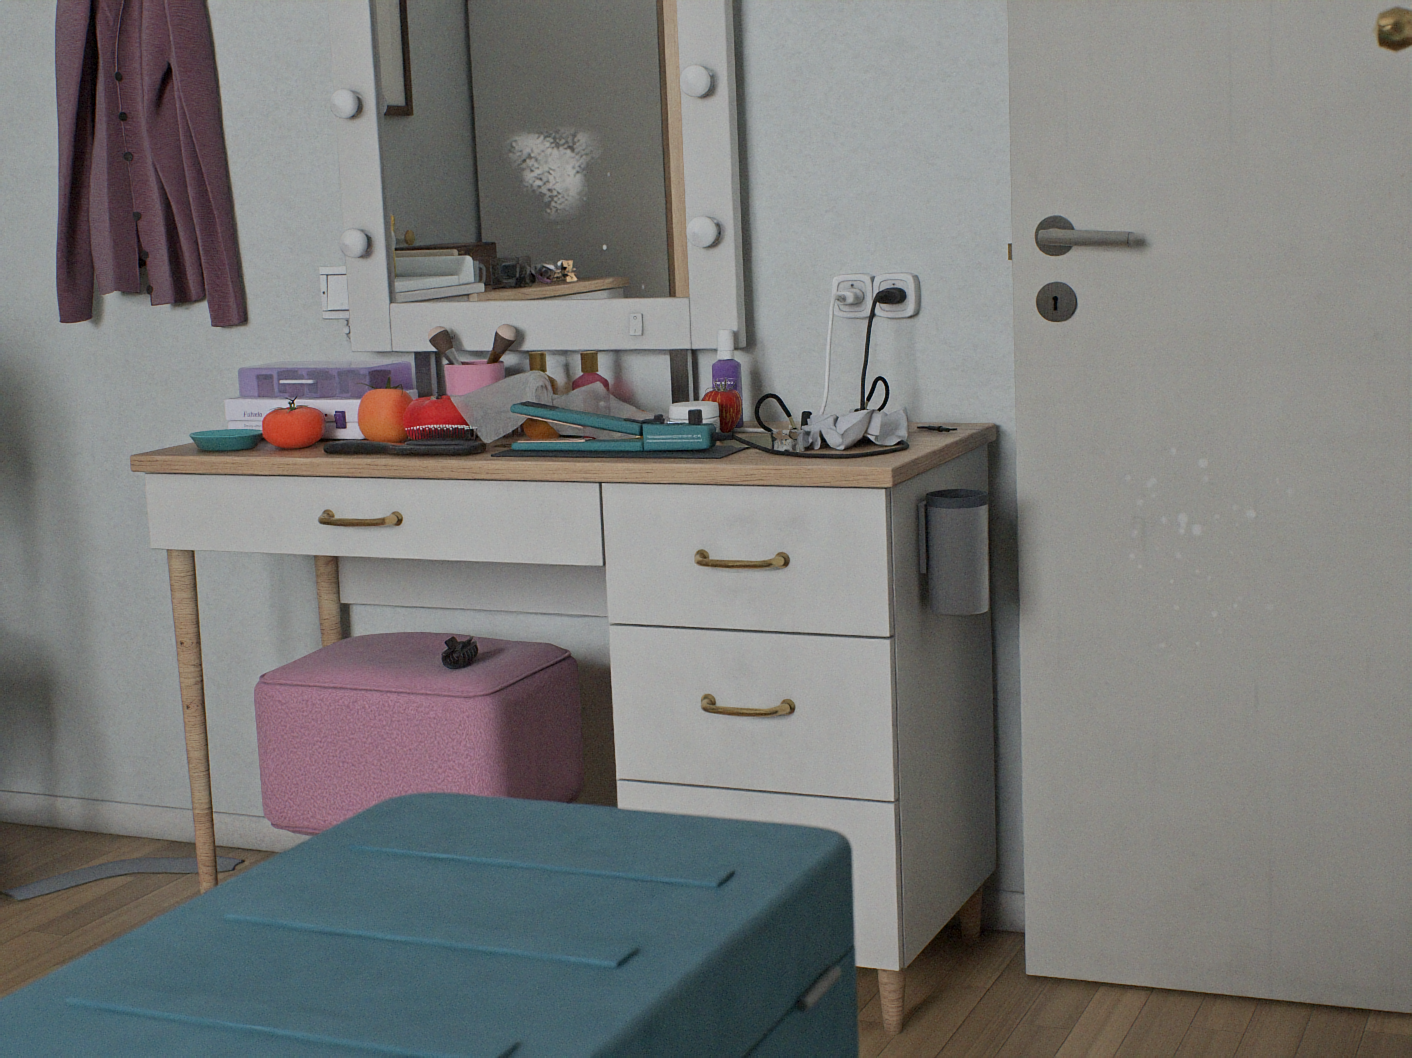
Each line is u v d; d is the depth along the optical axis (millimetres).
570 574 3245
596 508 2736
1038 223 2714
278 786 3004
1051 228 2709
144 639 3659
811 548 2623
